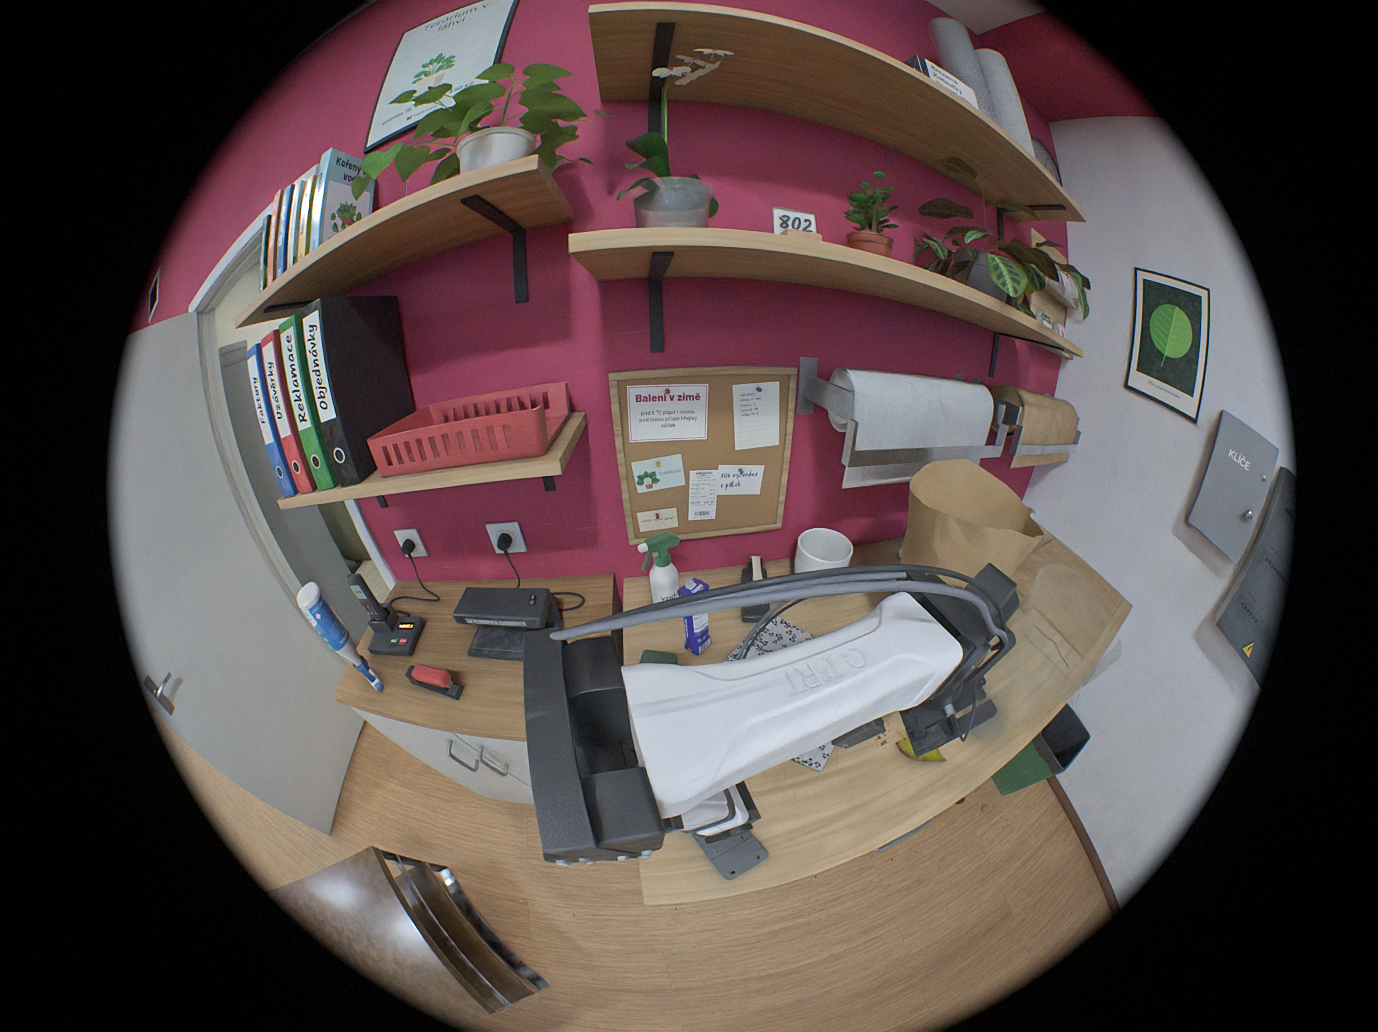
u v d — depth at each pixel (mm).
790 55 186
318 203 141
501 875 489
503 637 575
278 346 204
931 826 628
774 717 114
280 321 940
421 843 468
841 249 306
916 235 511
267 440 250
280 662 475
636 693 118
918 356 655
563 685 110
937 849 528
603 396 596
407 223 231
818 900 482
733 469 701
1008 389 620
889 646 147
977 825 544
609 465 663
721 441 668
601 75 230
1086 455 686
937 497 551
